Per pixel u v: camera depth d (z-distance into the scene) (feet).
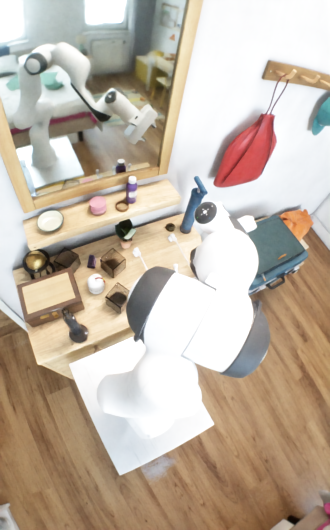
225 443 4.951
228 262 1.152
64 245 3.654
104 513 3.891
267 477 4.573
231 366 1.022
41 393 5.007
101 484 4.220
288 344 6.348
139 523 3.859
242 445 4.950
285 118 3.399
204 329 1.024
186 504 4.173
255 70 2.422
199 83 2.344
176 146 3.040
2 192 2.369
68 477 4.190
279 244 4.809
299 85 2.863
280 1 1.666
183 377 1.093
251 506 4.198
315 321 6.803
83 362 2.958
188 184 3.837
